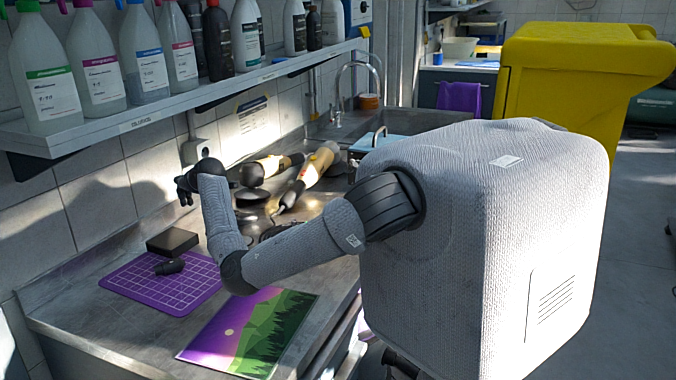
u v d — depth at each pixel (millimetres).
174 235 1318
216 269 1213
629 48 1976
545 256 813
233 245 940
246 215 1421
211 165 1069
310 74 2097
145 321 1041
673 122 4628
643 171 3971
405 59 3668
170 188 1451
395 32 3548
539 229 776
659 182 3761
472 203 722
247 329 1003
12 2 961
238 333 992
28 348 1107
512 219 725
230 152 1701
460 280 771
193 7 1224
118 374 999
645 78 2005
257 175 1557
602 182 886
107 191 1241
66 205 1139
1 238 1012
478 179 740
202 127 1543
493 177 739
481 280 749
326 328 1020
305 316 1036
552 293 862
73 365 1074
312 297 1096
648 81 2005
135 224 1324
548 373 2019
